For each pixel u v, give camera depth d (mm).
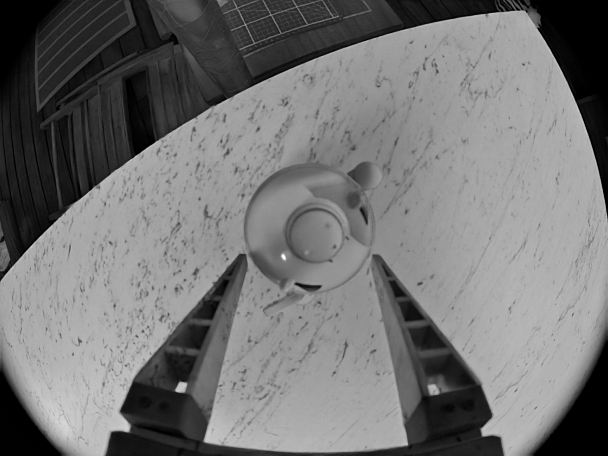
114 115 858
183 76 857
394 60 194
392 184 203
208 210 208
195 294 214
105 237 213
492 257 204
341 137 201
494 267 205
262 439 225
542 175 196
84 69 918
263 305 213
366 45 194
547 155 194
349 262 120
